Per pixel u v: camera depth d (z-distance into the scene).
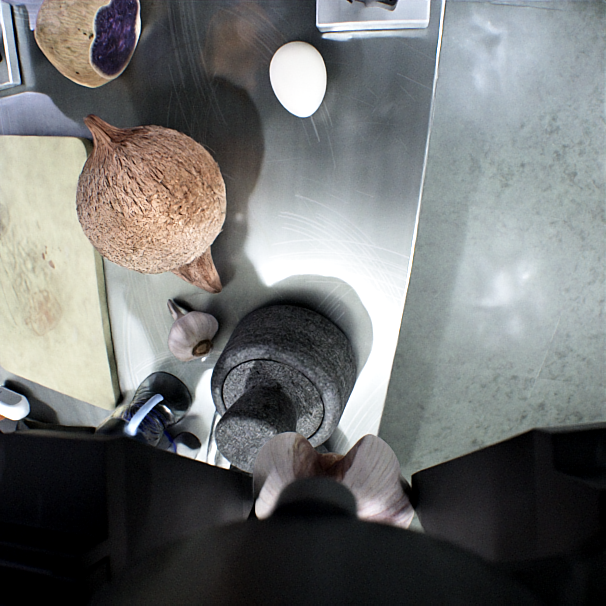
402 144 0.275
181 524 0.076
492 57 0.899
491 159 1.013
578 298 1.105
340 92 0.269
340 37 0.252
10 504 0.056
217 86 0.288
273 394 0.286
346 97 0.270
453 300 1.220
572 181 0.975
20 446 0.058
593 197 0.975
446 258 1.170
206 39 0.273
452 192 1.082
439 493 0.092
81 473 0.056
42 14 0.233
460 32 0.893
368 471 0.105
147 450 0.069
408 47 0.244
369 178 0.292
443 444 1.472
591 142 0.917
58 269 0.395
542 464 0.052
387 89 0.260
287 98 0.248
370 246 0.315
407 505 0.108
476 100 0.958
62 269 0.393
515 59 0.885
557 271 1.091
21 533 0.052
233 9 0.259
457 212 1.103
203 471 0.089
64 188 0.348
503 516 0.062
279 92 0.248
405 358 1.352
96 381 0.456
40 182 0.353
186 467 0.082
